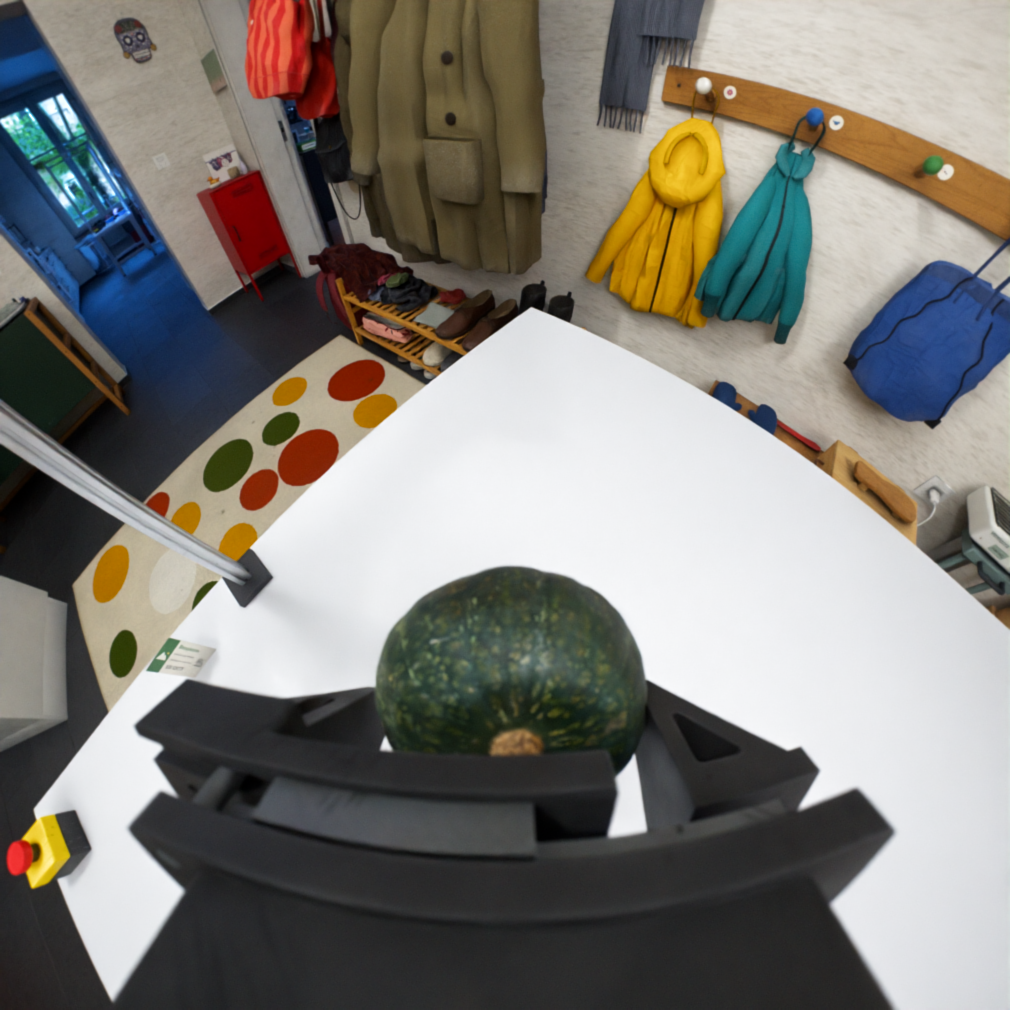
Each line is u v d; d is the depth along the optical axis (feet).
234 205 5.096
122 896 0.680
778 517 1.464
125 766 0.962
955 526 1.951
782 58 0.996
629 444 1.679
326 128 3.136
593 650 0.229
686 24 1.076
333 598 1.369
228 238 5.561
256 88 2.252
